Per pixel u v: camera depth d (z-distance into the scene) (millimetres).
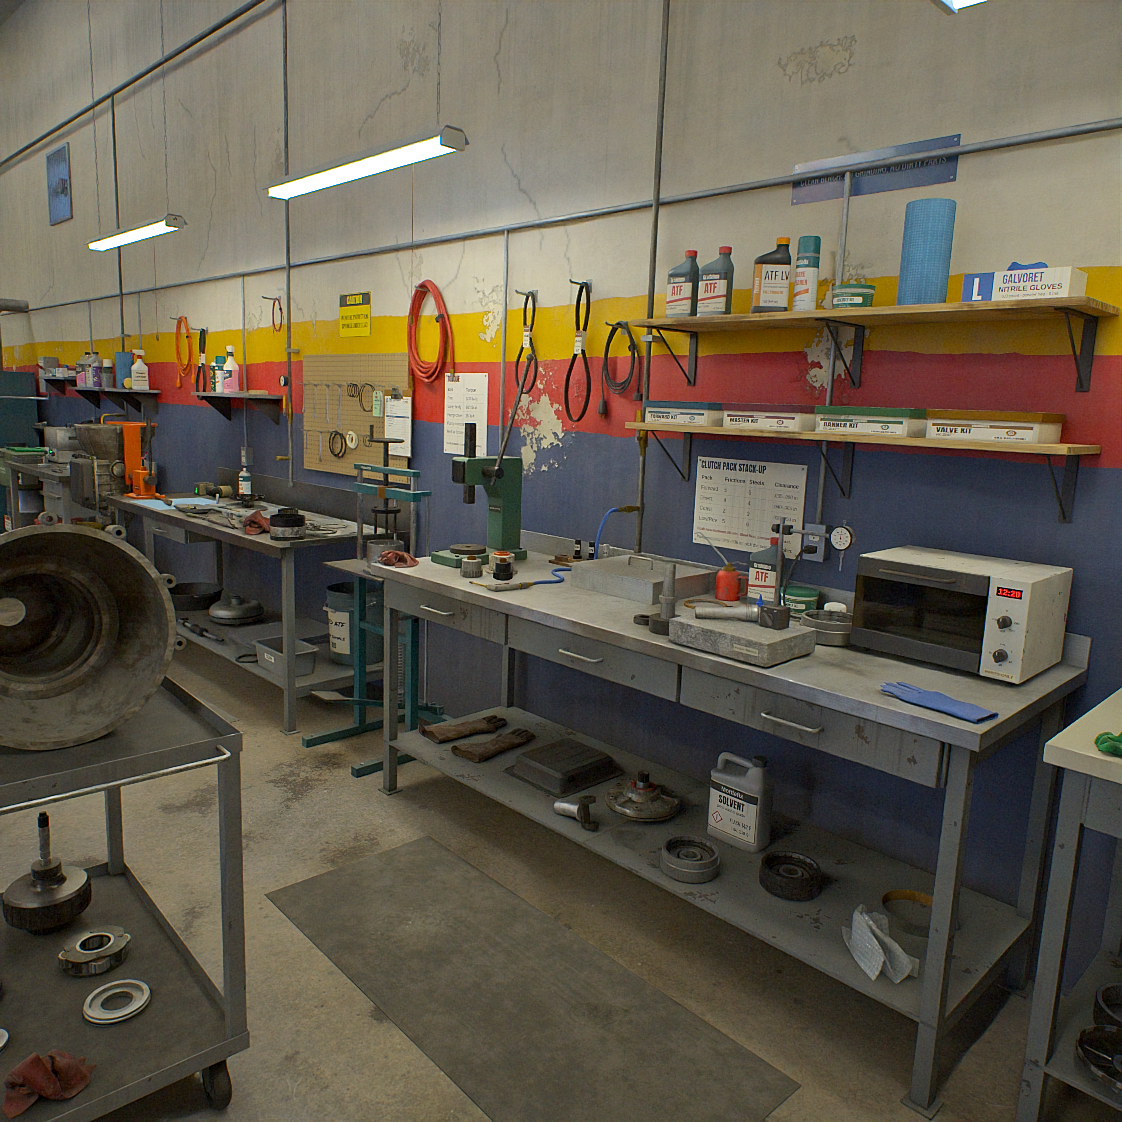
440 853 2966
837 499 2700
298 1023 2154
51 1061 1760
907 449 2531
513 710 3774
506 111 3581
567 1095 1950
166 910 2600
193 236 5788
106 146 6742
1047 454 2054
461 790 3469
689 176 2978
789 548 2829
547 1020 2184
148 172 6217
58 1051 1789
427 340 4095
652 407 2878
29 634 2134
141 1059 1839
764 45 2736
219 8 5247
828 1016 2248
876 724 1921
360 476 3827
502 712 3745
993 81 2283
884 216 2517
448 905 2663
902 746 1883
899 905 2382
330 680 4093
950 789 1844
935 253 2250
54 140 7590
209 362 5789
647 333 3091
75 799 3275
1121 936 2180
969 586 2087
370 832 3109
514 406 3295
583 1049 2091
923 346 2472
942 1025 1935
